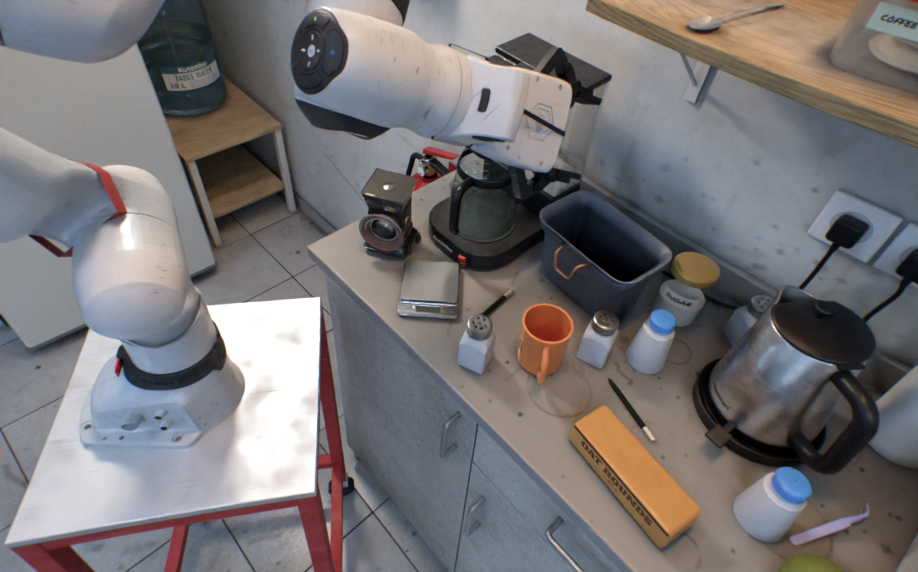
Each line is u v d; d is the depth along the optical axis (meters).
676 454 0.905
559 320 0.975
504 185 1.052
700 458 0.904
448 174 1.336
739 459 0.908
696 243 1.136
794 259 1.019
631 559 0.802
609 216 1.070
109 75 1.652
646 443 0.913
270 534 1.668
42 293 1.876
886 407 0.906
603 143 1.191
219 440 0.961
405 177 1.091
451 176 1.332
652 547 0.814
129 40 0.534
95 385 0.946
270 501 0.910
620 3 0.780
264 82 2.247
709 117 1.009
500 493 1.073
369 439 1.550
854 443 0.770
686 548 0.817
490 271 1.137
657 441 0.917
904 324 0.950
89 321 0.688
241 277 2.284
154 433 0.956
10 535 0.866
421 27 1.442
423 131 0.588
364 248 1.160
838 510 0.871
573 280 1.067
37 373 1.973
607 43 1.086
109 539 1.652
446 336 1.025
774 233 1.022
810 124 0.907
